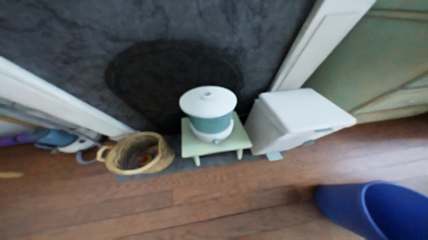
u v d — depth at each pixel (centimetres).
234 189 70.2
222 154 85.5
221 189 70.3
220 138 48.7
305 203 64.5
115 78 42.4
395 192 49.0
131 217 62.3
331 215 55.3
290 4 32.4
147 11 29.2
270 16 34.2
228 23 34.2
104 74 40.9
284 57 47.9
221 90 37.7
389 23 45.6
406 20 42.0
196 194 68.9
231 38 38.0
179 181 74.0
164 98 56.8
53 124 68.3
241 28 35.9
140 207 65.2
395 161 79.3
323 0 31.0
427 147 85.7
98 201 67.7
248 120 76.5
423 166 76.5
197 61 41.9
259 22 35.2
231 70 47.9
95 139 91.2
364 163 78.9
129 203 66.6
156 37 34.5
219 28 34.9
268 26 36.5
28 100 43.6
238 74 50.4
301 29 38.7
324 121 41.5
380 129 98.1
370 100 56.9
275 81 57.7
